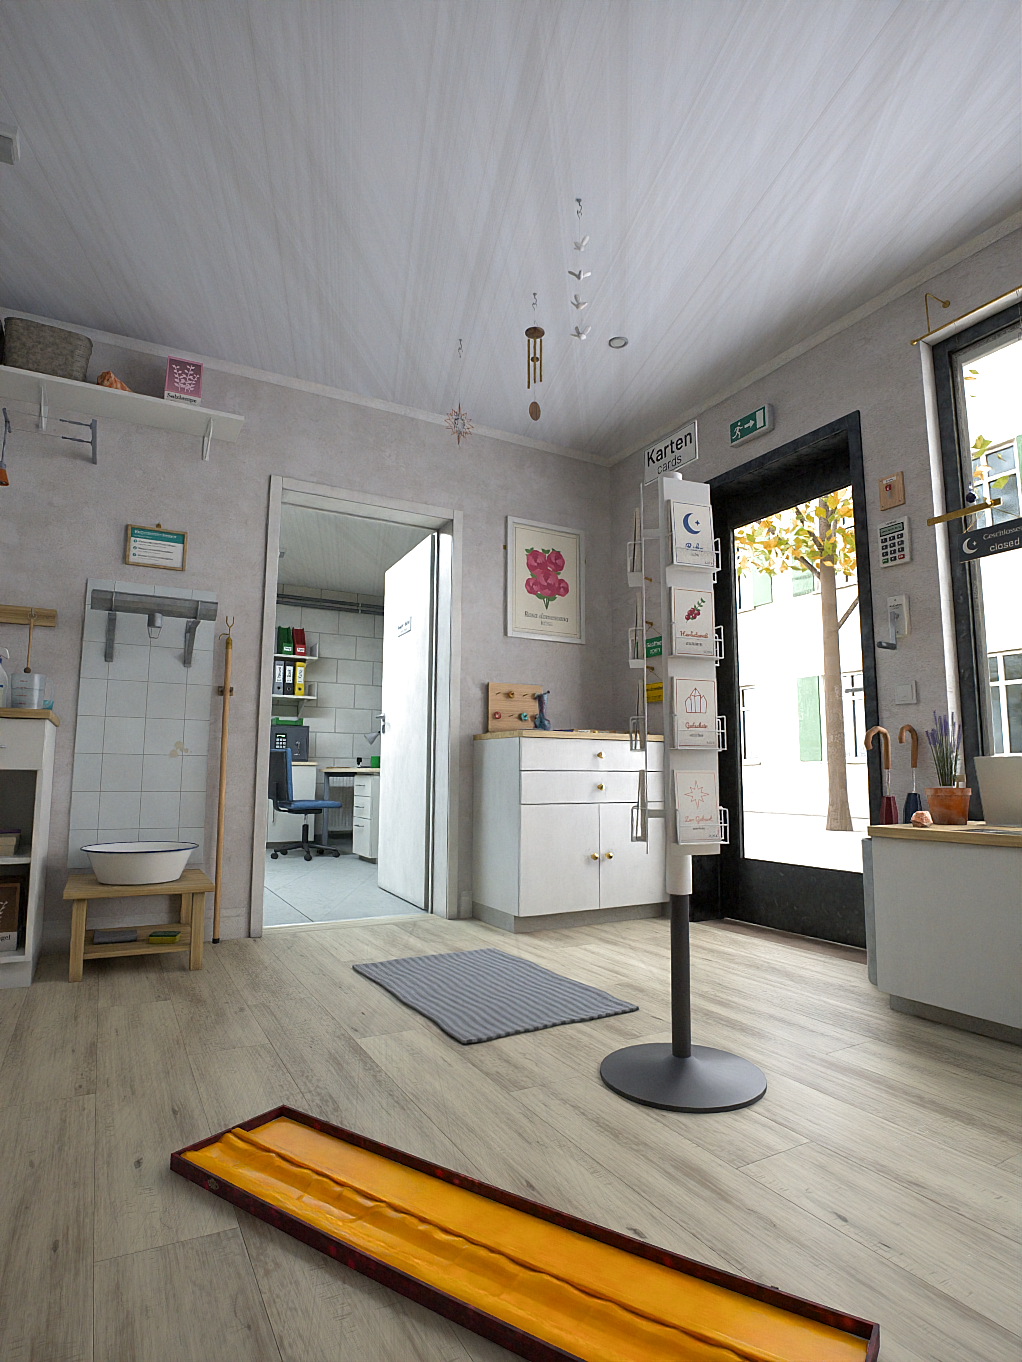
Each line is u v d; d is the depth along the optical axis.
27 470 2.873
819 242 2.503
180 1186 1.208
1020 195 2.257
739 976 2.542
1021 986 1.807
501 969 2.608
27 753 2.339
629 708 4.022
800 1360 0.827
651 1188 1.221
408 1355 0.852
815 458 3.178
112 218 2.399
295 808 5.860
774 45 1.799
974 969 1.912
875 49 1.799
